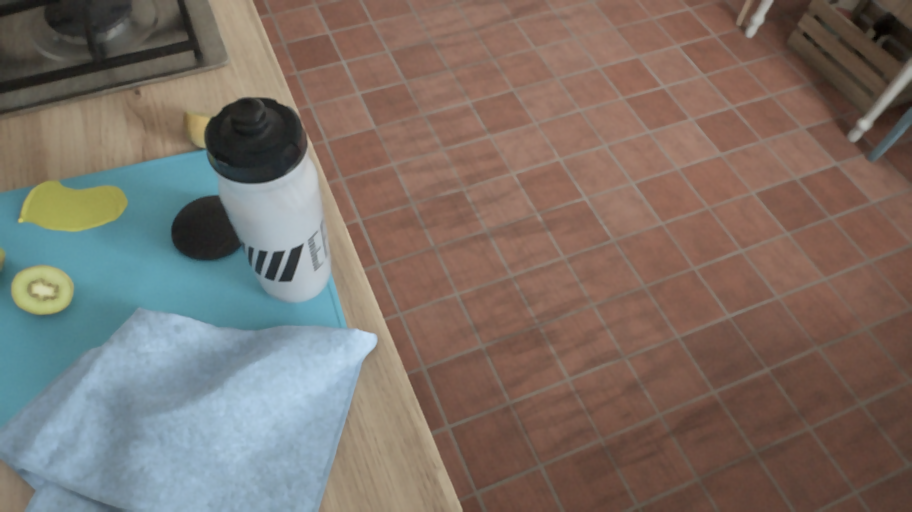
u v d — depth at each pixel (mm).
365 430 517
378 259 1676
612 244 1725
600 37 2175
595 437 1444
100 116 686
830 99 2053
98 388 511
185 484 480
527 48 2132
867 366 1562
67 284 545
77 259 589
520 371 1523
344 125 1922
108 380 513
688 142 1932
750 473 1414
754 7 2291
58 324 554
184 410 489
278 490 487
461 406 1472
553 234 1736
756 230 1766
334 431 512
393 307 1601
